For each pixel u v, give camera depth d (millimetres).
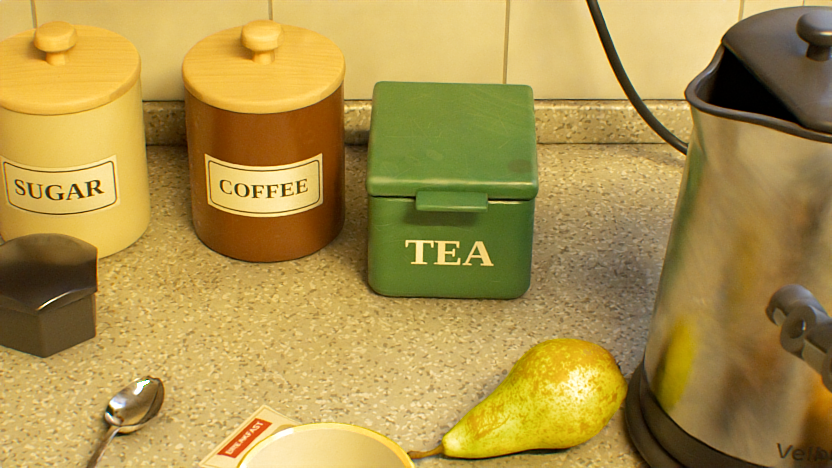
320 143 1053
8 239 1088
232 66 1050
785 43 843
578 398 916
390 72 1172
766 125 807
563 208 1139
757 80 843
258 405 978
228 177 1052
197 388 988
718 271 855
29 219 1064
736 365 867
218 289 1063
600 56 1170
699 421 896
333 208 1089
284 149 1040
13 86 1029
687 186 871
